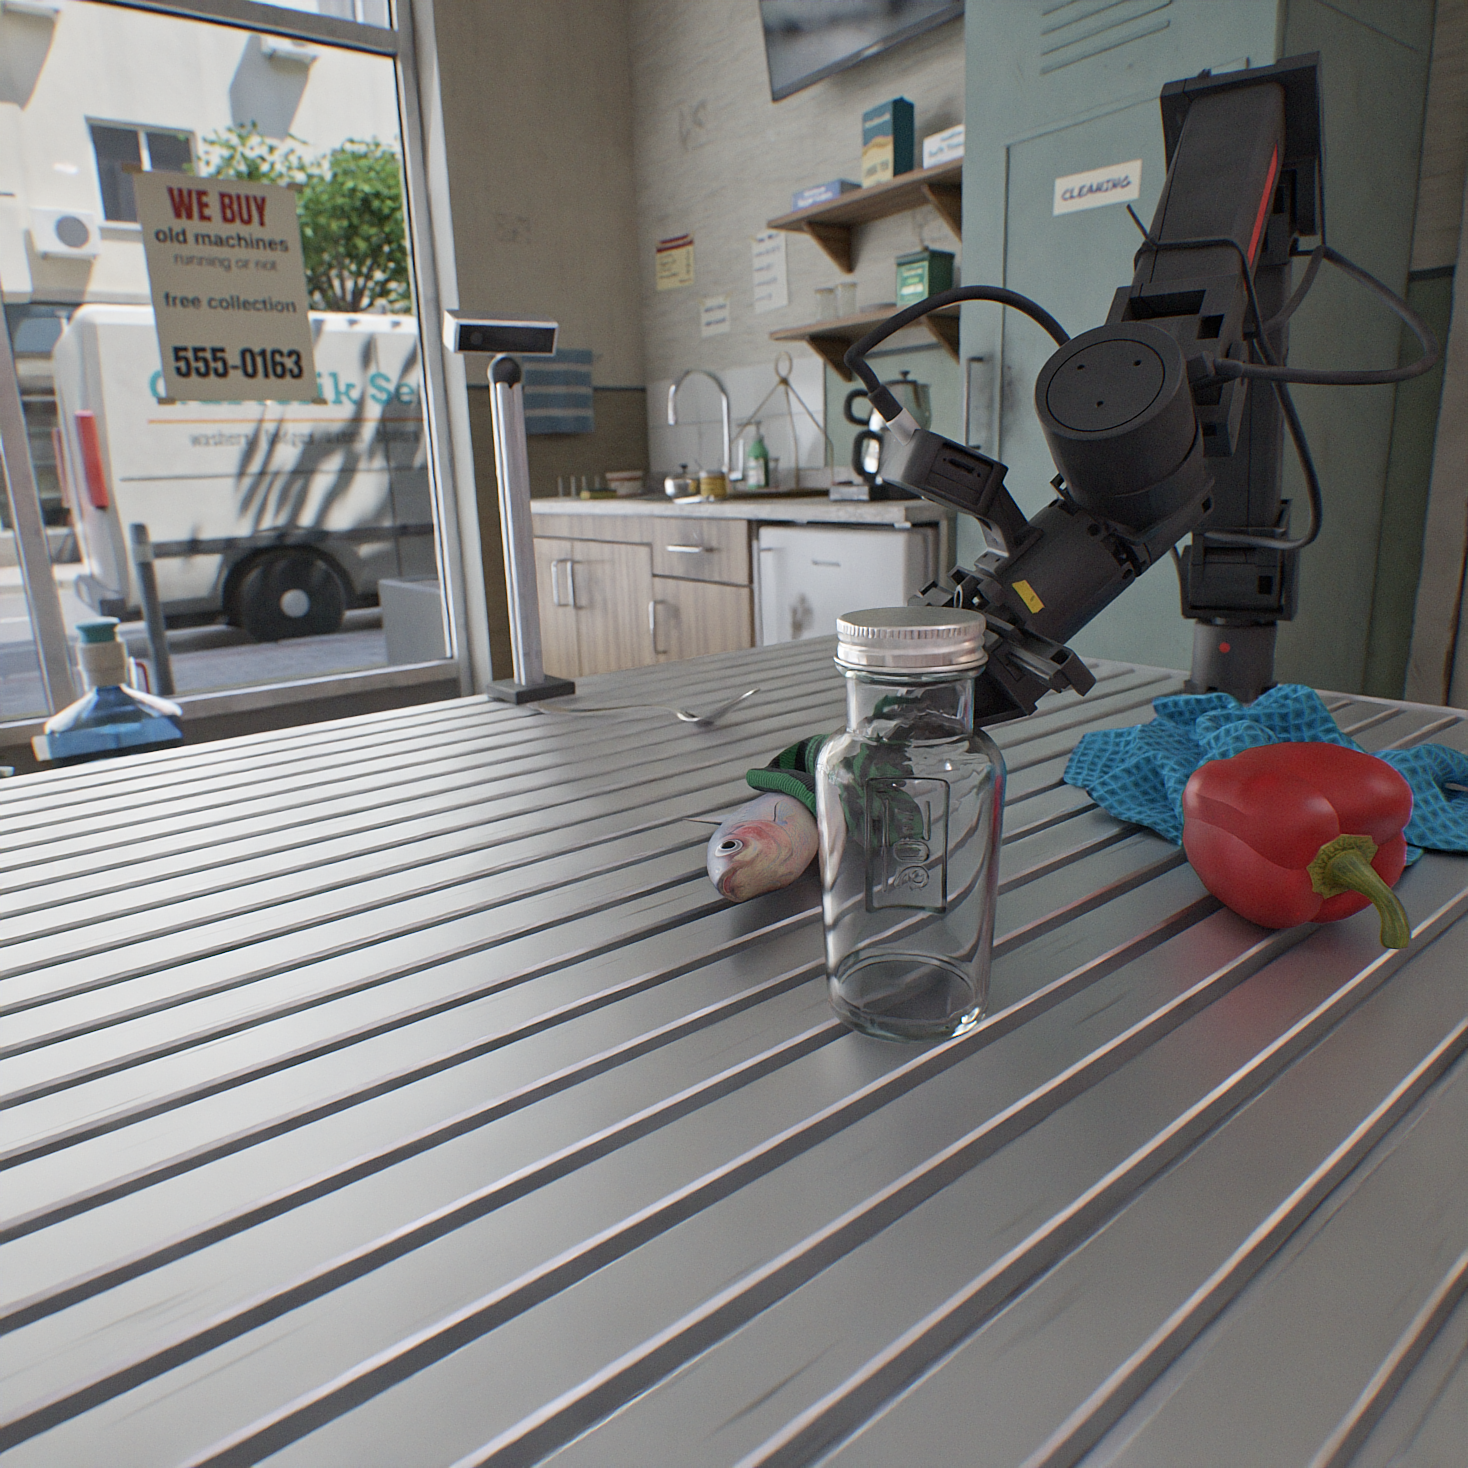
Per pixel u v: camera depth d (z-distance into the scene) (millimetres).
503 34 3021
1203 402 490
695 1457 205
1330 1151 287
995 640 470
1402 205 1597
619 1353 230
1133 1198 289
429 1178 290
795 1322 237
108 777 708
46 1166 300
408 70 3031
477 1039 362
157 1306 247
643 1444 208
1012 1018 371
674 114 3123
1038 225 1653
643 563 2655
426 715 858
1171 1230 260
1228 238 521
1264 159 556
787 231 2640
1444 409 1609
